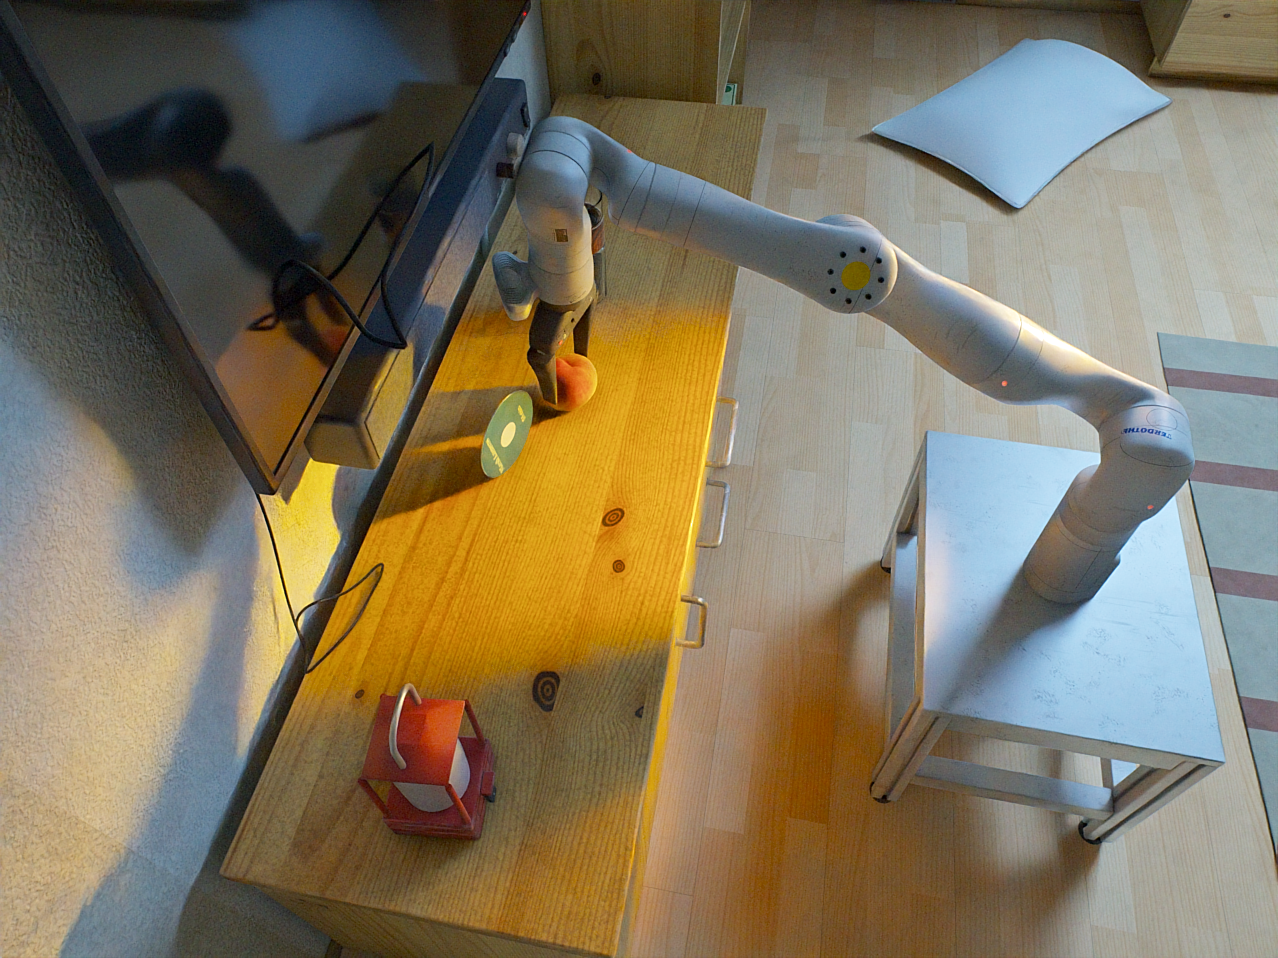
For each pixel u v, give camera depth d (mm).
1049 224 2298
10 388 623
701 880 1382
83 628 725
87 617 728
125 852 817
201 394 736
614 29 1699
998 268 2203
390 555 1131
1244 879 1359
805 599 1670
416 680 1028
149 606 803
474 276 1538
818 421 1928
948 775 1329
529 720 995
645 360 1322
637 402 1273
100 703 757
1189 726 1125
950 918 1339
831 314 2124
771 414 1944
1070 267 2197
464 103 1180
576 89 1811
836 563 1714
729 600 1673
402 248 1051
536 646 1049
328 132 849
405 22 978
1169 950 1305
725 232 893
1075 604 1233
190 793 907
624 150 892
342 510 1160
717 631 1636
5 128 591
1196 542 1717
